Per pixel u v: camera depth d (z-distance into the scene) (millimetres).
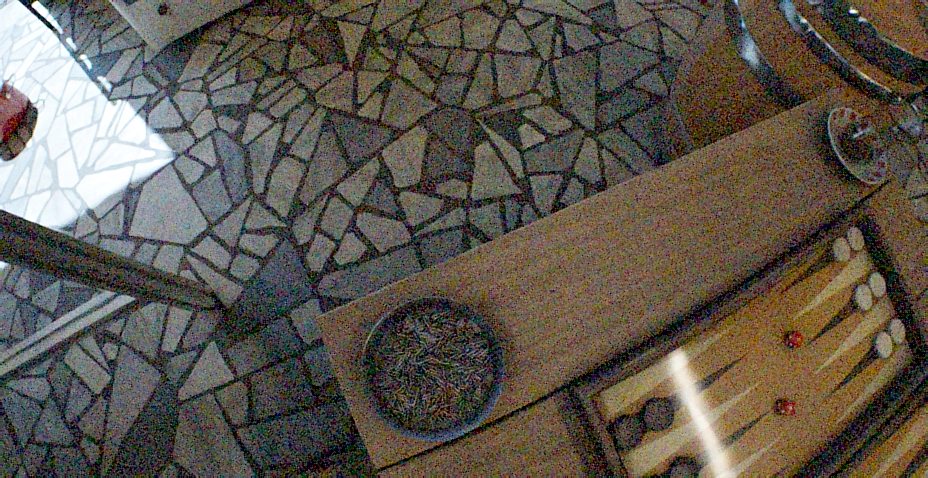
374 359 318
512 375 325
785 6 441
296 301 843
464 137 940
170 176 927
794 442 296
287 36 1038
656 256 350
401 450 309
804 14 421
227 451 756
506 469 305
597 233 355
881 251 326
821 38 414
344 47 1021
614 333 332
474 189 906
